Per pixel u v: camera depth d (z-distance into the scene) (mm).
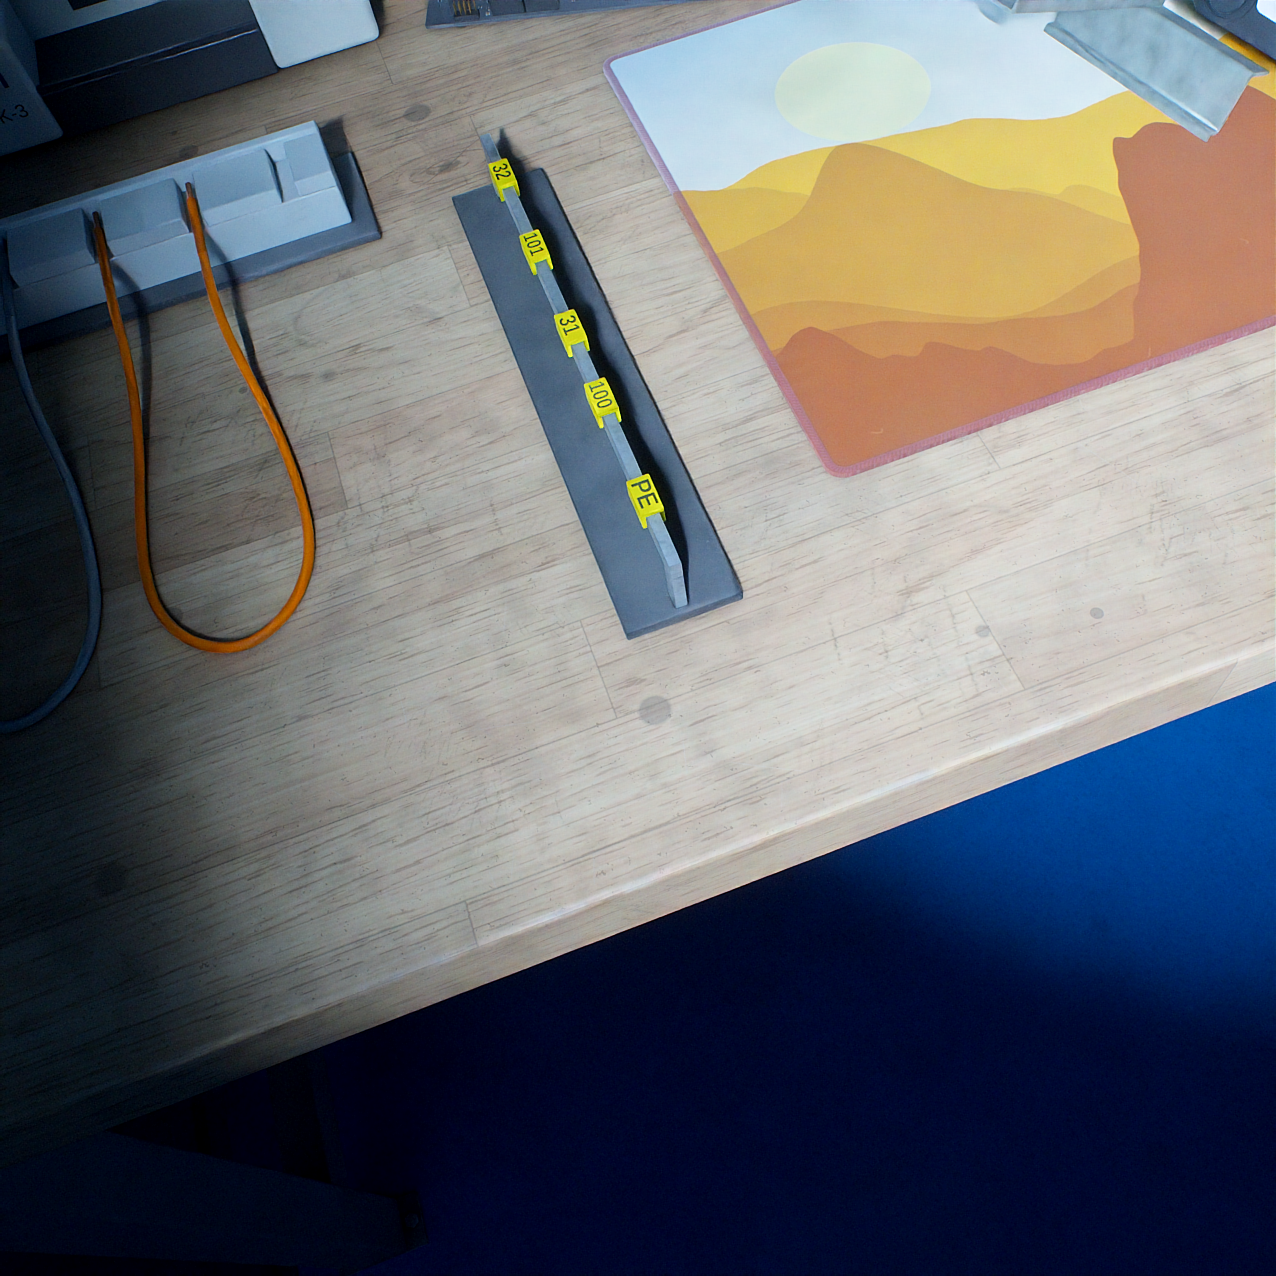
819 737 380
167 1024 356
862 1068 1171
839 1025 1194
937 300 467
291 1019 354
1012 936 1220
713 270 492
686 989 1228
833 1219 1107
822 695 388
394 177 544
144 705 414
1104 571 400
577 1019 1225
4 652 432
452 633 415
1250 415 426
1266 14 445
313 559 436
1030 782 1302
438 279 507
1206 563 397
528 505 440
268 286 516
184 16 576
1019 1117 1134
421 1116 1193
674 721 389
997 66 534
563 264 496
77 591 442
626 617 405
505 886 366
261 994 357
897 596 404
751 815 369
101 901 378
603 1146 1161
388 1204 1119
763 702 389
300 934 366
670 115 541
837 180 508
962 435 434
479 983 386
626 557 418
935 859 1270
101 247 498
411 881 370
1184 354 440
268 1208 844
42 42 578
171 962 365
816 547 417
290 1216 878
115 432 482
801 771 375
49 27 578
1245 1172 1090
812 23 565
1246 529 402
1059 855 1258
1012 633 392
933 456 432
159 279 516
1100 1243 1074
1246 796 1268
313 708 406
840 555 414
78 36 577
